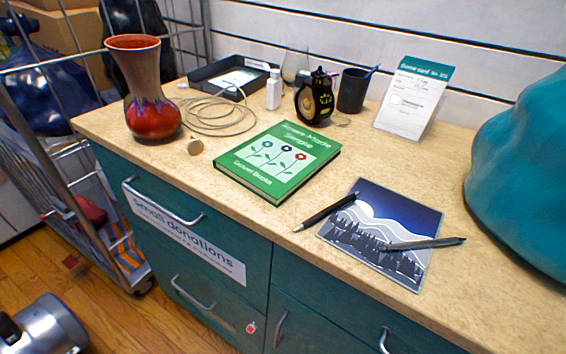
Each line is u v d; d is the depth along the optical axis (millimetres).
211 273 683
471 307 323
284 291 520
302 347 625
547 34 514
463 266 366
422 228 409
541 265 338
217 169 489
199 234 584
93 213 1289
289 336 631
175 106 538
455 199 467
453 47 601
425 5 587
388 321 384
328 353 563
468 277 354
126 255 1181
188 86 760
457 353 342
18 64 645
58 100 619
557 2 486
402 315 360
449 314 315
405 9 609
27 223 1361
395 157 553
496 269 365
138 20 770
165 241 744
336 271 363
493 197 387
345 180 488
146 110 495
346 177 495
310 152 516
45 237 1421
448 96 657
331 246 378
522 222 352
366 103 743
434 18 591
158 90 497
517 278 357
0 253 1337
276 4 759
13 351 763
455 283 346
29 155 702
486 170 401
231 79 804
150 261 971
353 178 494
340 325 468
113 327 1116
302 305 504
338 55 744
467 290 340
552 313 323
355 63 733
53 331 827
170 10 976
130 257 1175
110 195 1339
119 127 578
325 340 535
